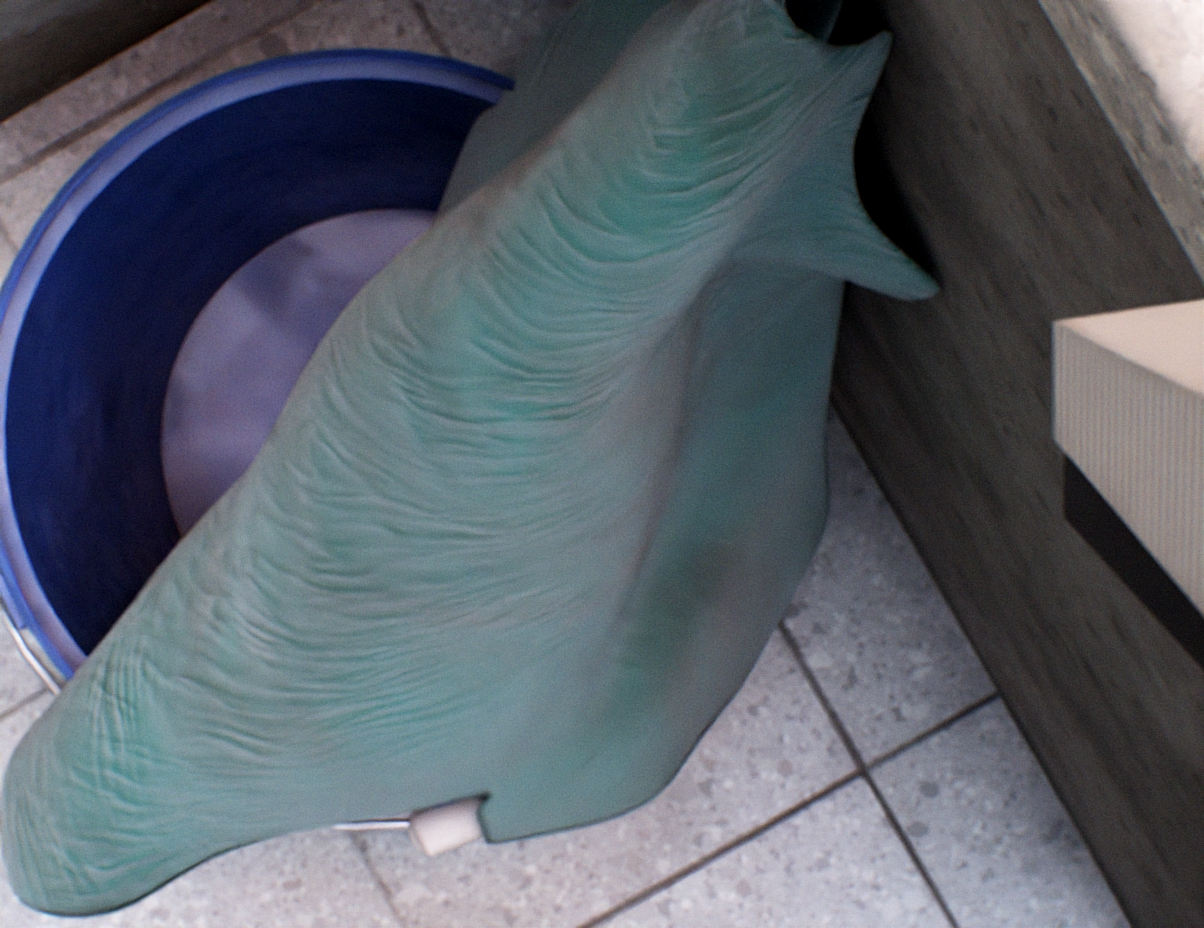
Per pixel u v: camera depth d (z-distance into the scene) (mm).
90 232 1097
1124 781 1063
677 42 707
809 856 1318
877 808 1319
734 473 1020
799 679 1319
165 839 1049
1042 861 1319
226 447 1314
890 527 1320
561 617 925
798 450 1043
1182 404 55
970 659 1319
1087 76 500
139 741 1013
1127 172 559
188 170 1130
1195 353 58
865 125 816
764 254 840
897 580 1320
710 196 705
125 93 1321
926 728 1319
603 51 973
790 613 1319
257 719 965
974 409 916
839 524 1320
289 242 1315
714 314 911
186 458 1314
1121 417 59
